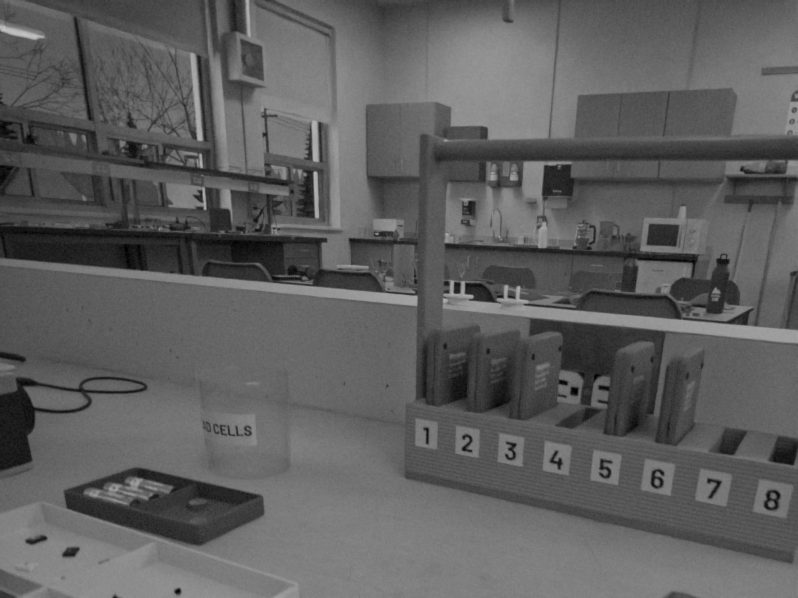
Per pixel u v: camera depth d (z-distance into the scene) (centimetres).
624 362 45.4
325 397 74.8
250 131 548.6
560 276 599.8
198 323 80.1
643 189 601.8
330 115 635.6
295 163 616.0
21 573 37.4
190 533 41.9
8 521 41.7
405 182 702.0
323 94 623.0
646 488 46.5
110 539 41.0
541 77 611.6
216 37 505.8
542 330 61.2
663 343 57.0
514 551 43.5
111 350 88.6
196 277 88.5
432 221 51.5
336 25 607.6
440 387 52.6
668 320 63.9
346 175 660.2
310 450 61.5
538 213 650.0
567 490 49.3
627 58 576.2
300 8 567.7
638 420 50.8
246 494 47.2
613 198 615.4
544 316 62.1
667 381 44.5
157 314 82.7
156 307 82.4
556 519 48.8
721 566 42.8
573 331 59.9
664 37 559.5
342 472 56.3
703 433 48.6
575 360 60.7
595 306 245.0
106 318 87.1
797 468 41.8
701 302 315.4
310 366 74.5
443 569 40.7
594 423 49.8
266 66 560.1
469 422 51.3
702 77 556.0
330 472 56.1
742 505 44.0
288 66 580.5
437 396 52.8
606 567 41.9
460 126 643.4
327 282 296.1
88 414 69.5
